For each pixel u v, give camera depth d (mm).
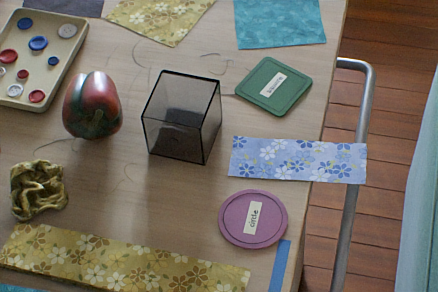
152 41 1129
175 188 978
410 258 1322
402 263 1530
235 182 978
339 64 1185
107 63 1109
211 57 1104
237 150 1006
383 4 2361
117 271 905
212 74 1085
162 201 968
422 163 1392
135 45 1126
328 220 1933
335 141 2072
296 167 986
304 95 1054
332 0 1158
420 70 2200
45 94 1076
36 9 1181
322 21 1134
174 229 944
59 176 984
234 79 1078
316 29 1124
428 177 1314
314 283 1835
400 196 1961
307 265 1865
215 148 1011
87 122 999
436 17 2317
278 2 1160
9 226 959
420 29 2292
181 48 1118
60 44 1129
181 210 959
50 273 908
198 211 957
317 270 1854
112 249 922
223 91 1066
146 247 921
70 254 922
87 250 923
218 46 1116
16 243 935
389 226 1913
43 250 927
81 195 980
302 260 1805
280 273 901
